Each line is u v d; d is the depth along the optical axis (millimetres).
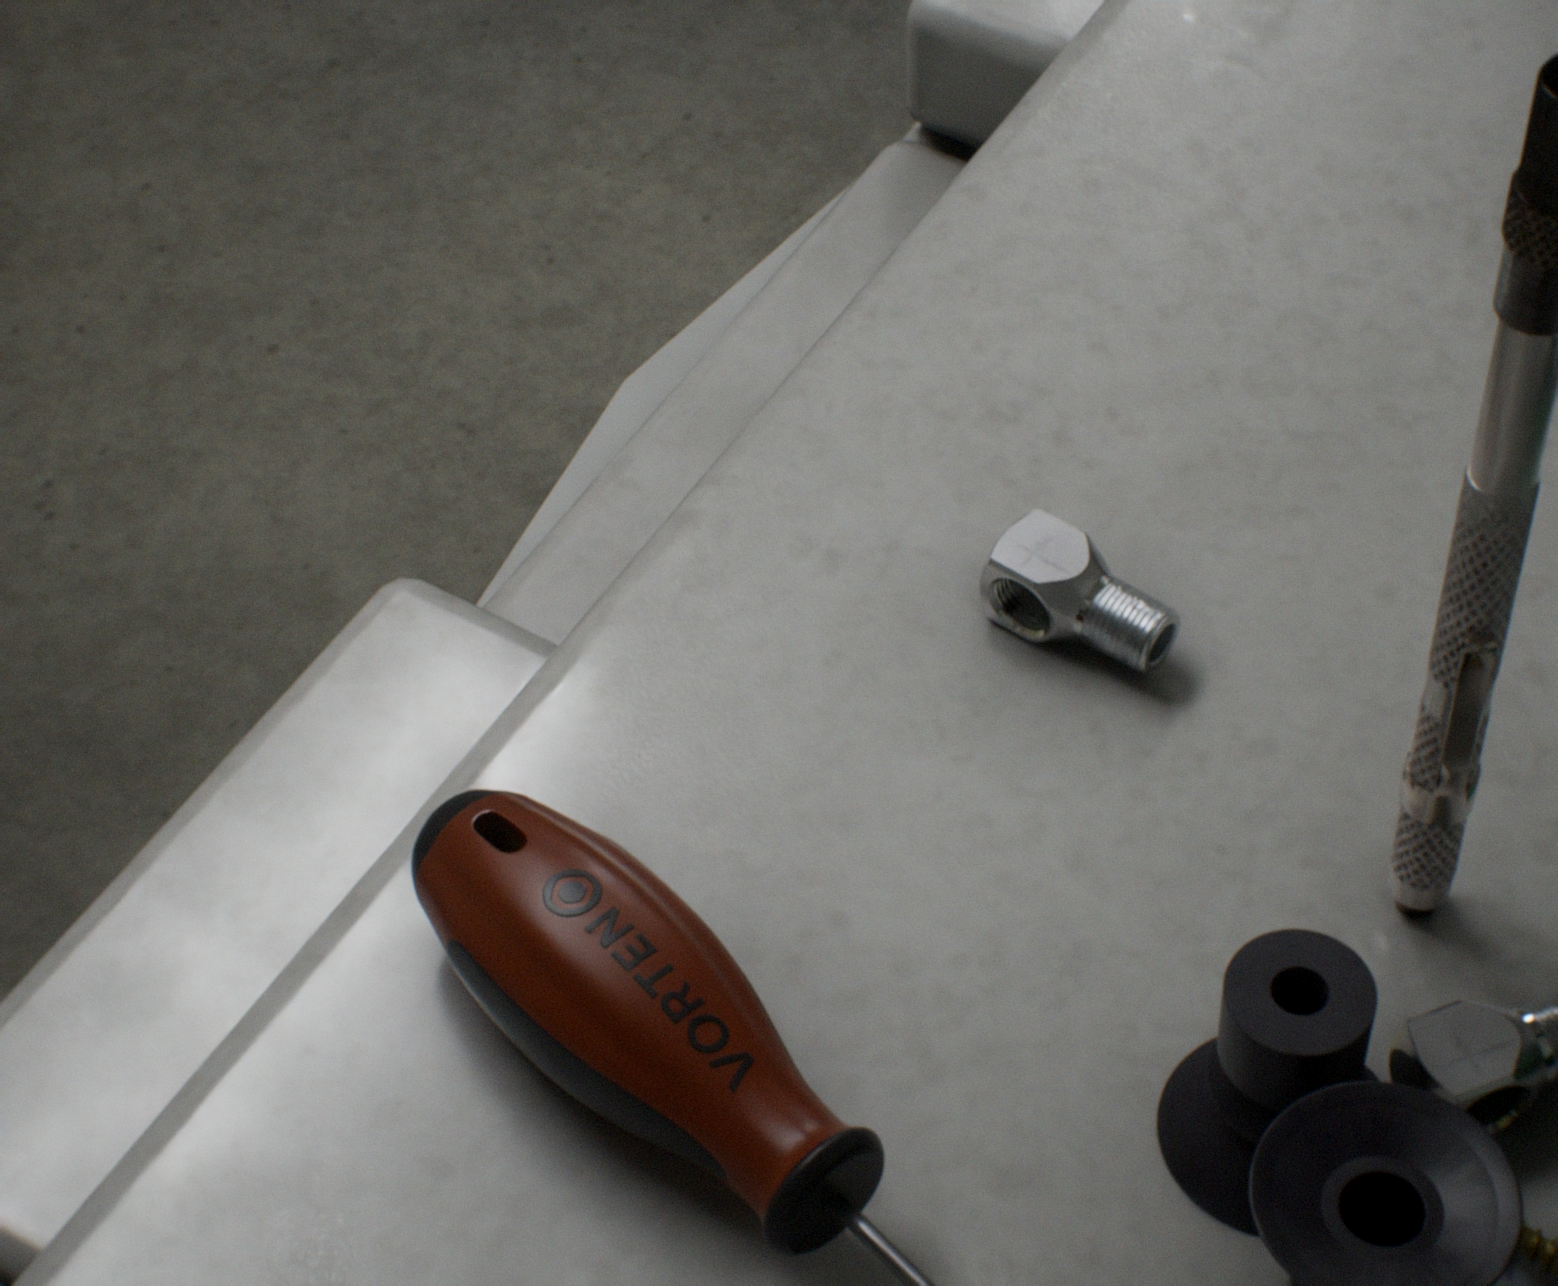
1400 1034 407
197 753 1649
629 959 400
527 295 1853
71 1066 446
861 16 1998
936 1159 410
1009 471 484
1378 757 449
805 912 435
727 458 489
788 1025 424
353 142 1938
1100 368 497
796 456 488
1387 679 457
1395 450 485
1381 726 452
